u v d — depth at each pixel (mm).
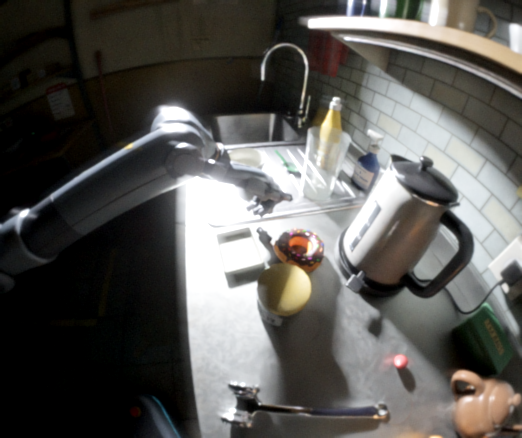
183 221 1631
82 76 1003
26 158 848
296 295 287
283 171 651
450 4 141
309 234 420
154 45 1049
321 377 271
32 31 573
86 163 1462
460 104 309
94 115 1230
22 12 395
